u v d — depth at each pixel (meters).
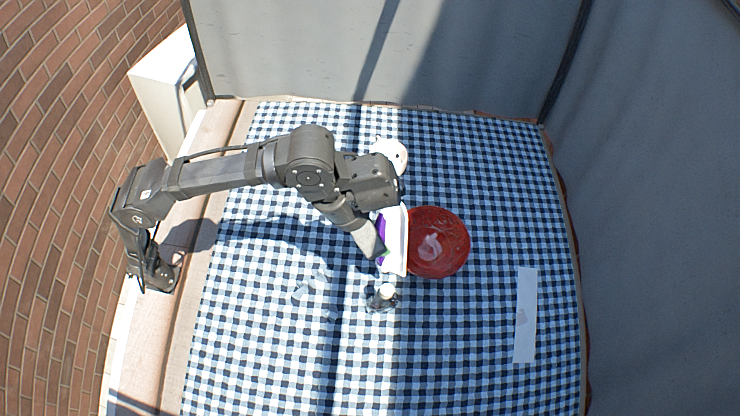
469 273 0.793
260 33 0.973
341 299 0.769
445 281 0.785
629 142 0.594
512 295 0.750
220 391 0.635
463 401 0.609
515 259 0.806
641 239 0.514
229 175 0.417
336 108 1.127
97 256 1.335
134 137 1.628
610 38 0.618
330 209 0.448
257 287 0.787
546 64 0.913
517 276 0.778
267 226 0.883
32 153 0.901
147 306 0.747
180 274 0.803
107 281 1.400
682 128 0.388
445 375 0.651
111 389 0.603
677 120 0.405
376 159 0.419
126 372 0.636
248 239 0.861
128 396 0.598
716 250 0.264
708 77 0.278
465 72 0.989
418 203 0.914
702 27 0.258
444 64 0.991
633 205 0.567
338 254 0.836
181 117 1.413
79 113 1.165
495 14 0.819
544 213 0.880
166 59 1.362
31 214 0.904
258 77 1.109
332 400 0.630
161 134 1.629
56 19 0.884
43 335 0.877
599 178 0.729
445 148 1.023
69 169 1.136
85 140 1.230
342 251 0.840
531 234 0.844
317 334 0.721
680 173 0.396
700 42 0.280
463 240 0.790
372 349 0.698
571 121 0.881
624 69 0.590
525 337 0.681
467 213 0.891
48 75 0.927
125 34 1.388
